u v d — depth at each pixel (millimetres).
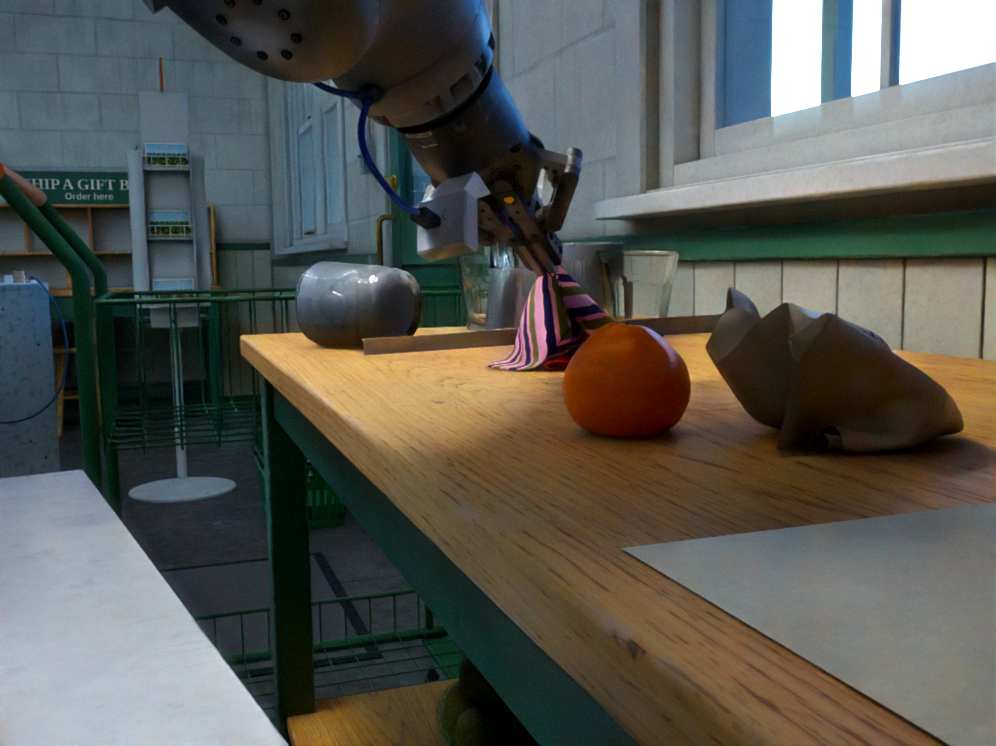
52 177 5392
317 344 1025
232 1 481
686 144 1397
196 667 525
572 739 328
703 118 1390
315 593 2582
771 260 1132
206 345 5704
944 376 666
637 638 215
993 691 183
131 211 3588
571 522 310
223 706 478
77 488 959
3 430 2391
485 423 503
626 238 1450
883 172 883
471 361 821
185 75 5592
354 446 512
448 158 625
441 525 357
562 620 251
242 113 5714
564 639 251
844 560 264
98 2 5408
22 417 2421
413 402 584
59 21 5355
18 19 5290
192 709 475
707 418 507
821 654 201
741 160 1233
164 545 3072
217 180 5705
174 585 2666
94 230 5509
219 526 3286
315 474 3189
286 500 1160
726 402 563
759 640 212
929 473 371
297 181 5116
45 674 519
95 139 5472
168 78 5564
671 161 1397
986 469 376
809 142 1104
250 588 2631
